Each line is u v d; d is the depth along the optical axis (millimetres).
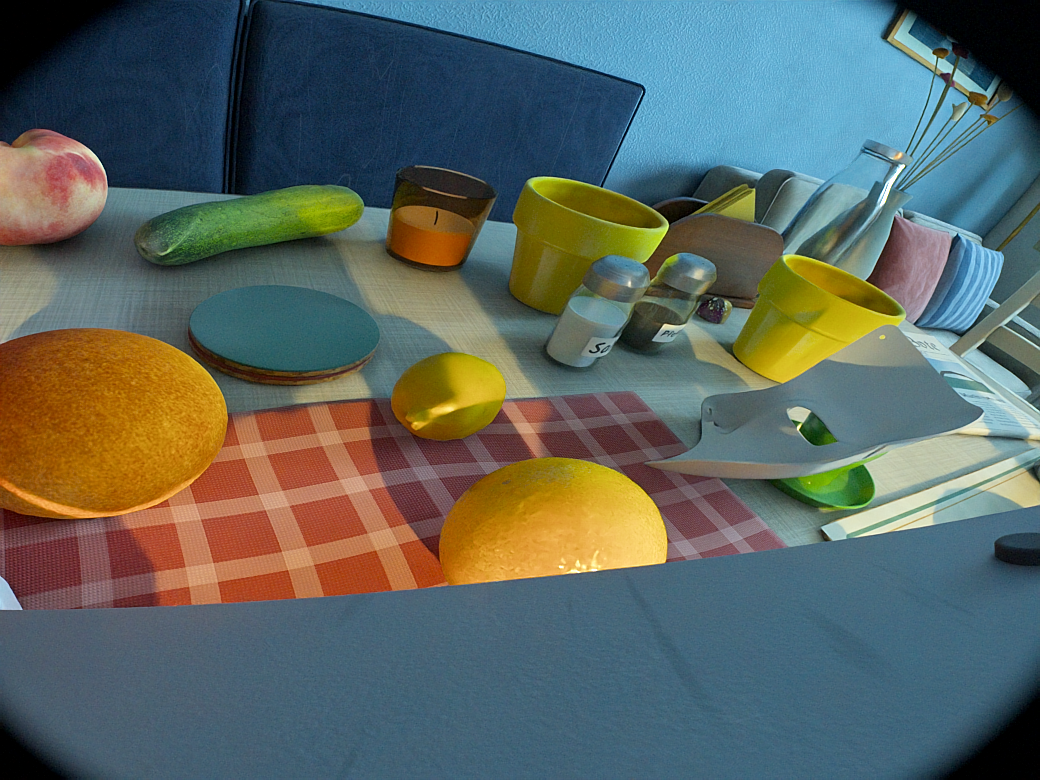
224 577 179
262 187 994
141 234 293
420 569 203
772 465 217
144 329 269
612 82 1067
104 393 164
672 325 369
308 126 931
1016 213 2091
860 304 414
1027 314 2121
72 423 156
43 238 287
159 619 53
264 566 187
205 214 315
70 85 728
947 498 346
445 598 52
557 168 1174
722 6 1061
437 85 950
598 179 1239
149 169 888
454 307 375
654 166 1399
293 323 289
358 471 234
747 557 54
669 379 375
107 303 277
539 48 1048
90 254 310
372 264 394
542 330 383
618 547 154
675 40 1110
